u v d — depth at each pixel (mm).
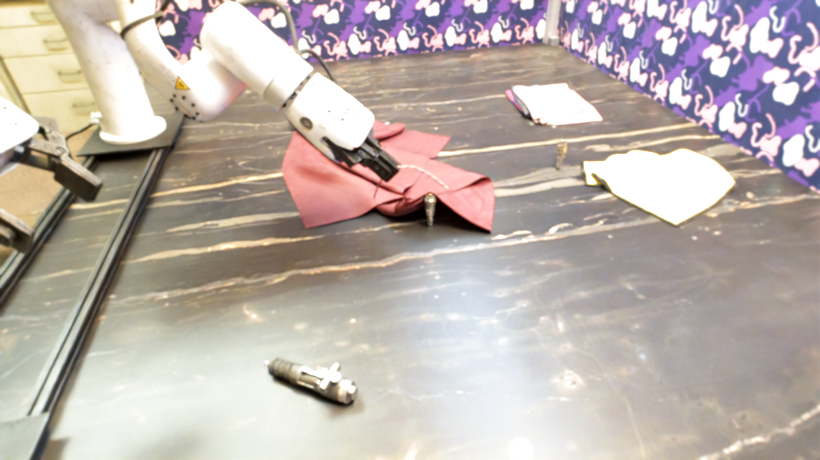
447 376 516
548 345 548
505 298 612
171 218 782
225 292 634
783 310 583
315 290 633
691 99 1038
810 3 767
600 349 541
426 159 897
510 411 480
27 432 446
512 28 1547
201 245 720
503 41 1566
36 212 1662
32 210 1669
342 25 1434
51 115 2763
